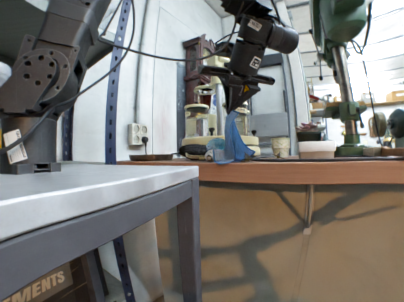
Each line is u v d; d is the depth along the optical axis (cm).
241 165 36.9
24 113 13.6
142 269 100.2
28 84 13.4
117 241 47.3
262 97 187.6
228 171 38.4
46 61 14.0
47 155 16.0
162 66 122.3
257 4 26.3
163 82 123.5
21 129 13.7
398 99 305.9
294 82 166.0
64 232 7.7
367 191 39.4
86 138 78.1
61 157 67.1
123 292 45.9
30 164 14.2
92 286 33.2
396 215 35.4
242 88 36.3
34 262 6.1
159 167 25.7
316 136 55.9
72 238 8.1
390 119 56.0
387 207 36.4
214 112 174.6
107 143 47.1
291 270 49.8
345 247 41.6
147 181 15.6
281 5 165.2
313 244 47.0
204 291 66.8
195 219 26.2
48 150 16.2
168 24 126.0
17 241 5.6
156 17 114.4
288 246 51.1
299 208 50.2
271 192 54.8
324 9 39.8
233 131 42.2
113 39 46.8
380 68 287.2
